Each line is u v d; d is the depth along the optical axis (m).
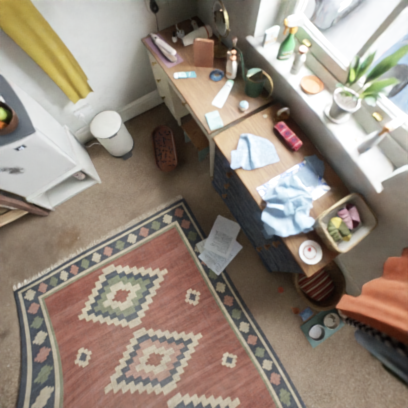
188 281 1.765
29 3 1.106
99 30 1.335
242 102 1.269
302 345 1.632
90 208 1.932
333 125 1.048
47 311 1.701
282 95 1.285
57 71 1.315
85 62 1.447
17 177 1.371
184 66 1.397
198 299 1.730
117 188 1.978
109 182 1.993
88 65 1.476
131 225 1.891
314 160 1.201
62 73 1.335
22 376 1.609
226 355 1.619
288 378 1.567
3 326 1.692
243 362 1.603
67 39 1.300
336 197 1.152
